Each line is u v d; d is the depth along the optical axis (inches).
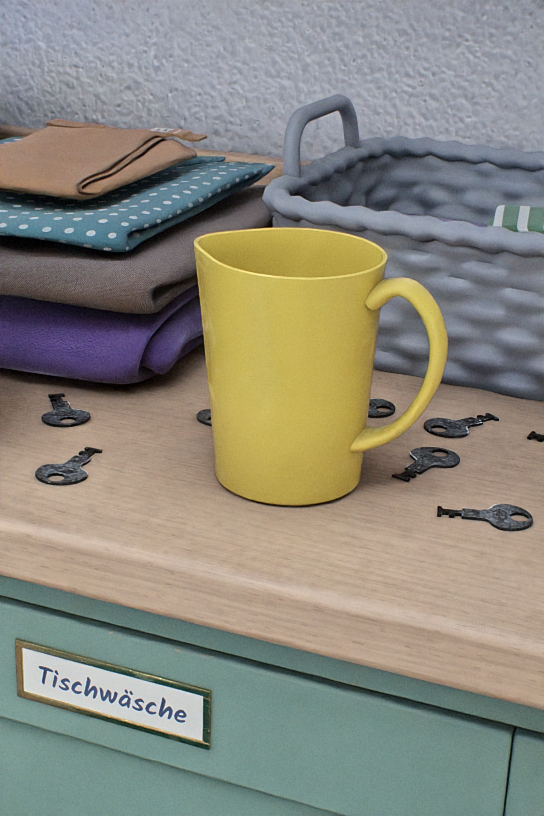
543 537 25.62
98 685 27.50
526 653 22.37
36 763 29.30
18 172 33.22
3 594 27.78
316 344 25.00
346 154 36.83
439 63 41.07
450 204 39.01
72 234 31.68
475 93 40.97
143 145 36.52
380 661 23.47
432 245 31.10
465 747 24.74
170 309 31.78
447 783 25.15
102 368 30.77
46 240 32.02
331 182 36.27
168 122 45.06
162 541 25.02
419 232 30.90
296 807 27.03
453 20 40.49
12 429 29.35
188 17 43.57
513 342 31.21
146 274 30.89
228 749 26.82
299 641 23.96
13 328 31.46
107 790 28.79
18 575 25.90
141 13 44.13
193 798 27.96
